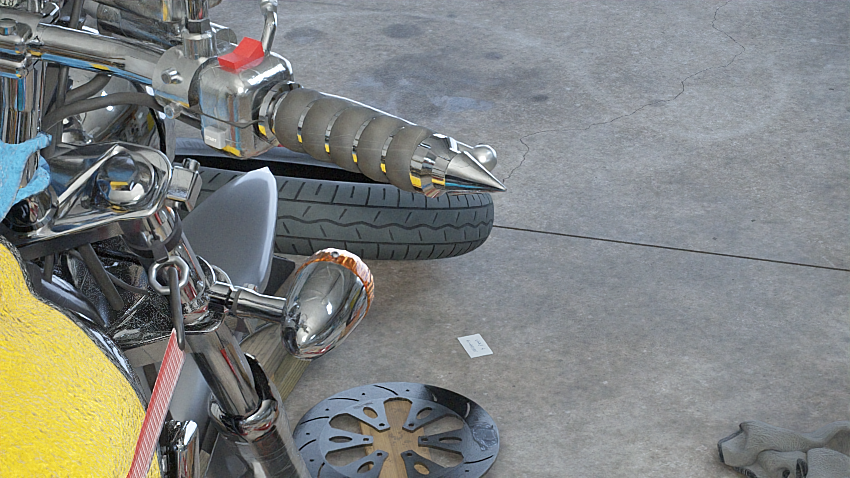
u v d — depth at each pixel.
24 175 1.423
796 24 4.290
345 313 1.611
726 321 3.308
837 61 4.135
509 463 2.986
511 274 3.439
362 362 3.216
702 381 3.162
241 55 1.302
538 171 3.749
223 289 1.630
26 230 1.456
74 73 1.558
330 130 1.262
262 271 2.035
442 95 4.021
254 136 1.300
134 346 1.651
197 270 1.606
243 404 1.831
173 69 1.328
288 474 2.001
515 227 3.574
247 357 1.851
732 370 3.187
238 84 1.284
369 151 1.241
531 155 3.802
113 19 1.417
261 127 1.292
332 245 3.013
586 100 3.996
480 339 3.267
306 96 1.281
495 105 3.981
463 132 3.885
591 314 3.330
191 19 1.323
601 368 3.195
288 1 4.418
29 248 1.464
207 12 1.325
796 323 3.300
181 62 1.333
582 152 3.811
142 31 1.402
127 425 1.368
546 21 4.316
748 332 3.279
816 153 3.798
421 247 3.087
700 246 3.512
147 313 1.660
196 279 1.608
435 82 4.071
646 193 3.674
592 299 3.369
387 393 3.112
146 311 1.661
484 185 1.210
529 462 2.987
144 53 1.362
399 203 3.049
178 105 1.336
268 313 1.622
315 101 1.281
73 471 1.315
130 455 1.359
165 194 1.466
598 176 3.730
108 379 1.381
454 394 3.108
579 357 3.222
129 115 1.569
